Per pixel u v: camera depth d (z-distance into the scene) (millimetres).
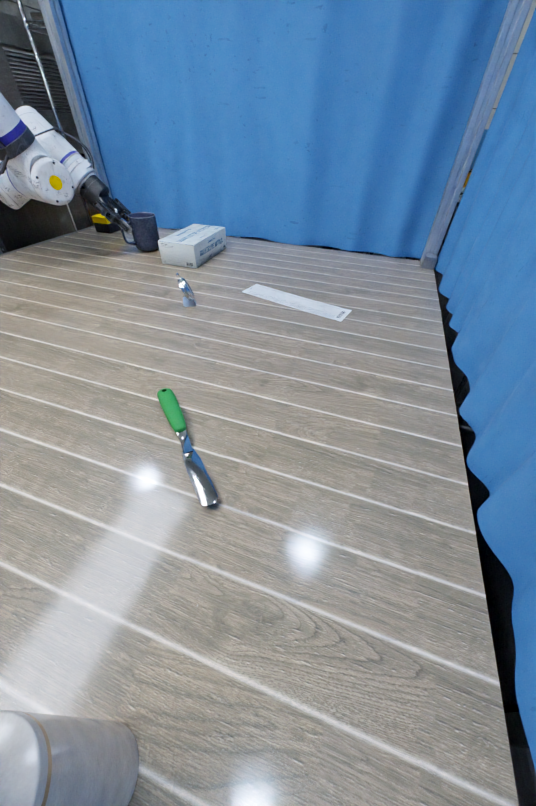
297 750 217
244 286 830
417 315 727
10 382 508
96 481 374
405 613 280
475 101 759
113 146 1138
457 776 210
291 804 200
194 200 1149
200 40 880
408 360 585
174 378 527
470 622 276
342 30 780
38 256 966
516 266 444
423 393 513
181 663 251
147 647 258
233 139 995
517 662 254
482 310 513
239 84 908
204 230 997
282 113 913
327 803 201
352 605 284
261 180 1059
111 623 269
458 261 759
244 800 201
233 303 750
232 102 936
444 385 531
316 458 408
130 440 423
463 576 305
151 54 930
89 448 411
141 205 1253
